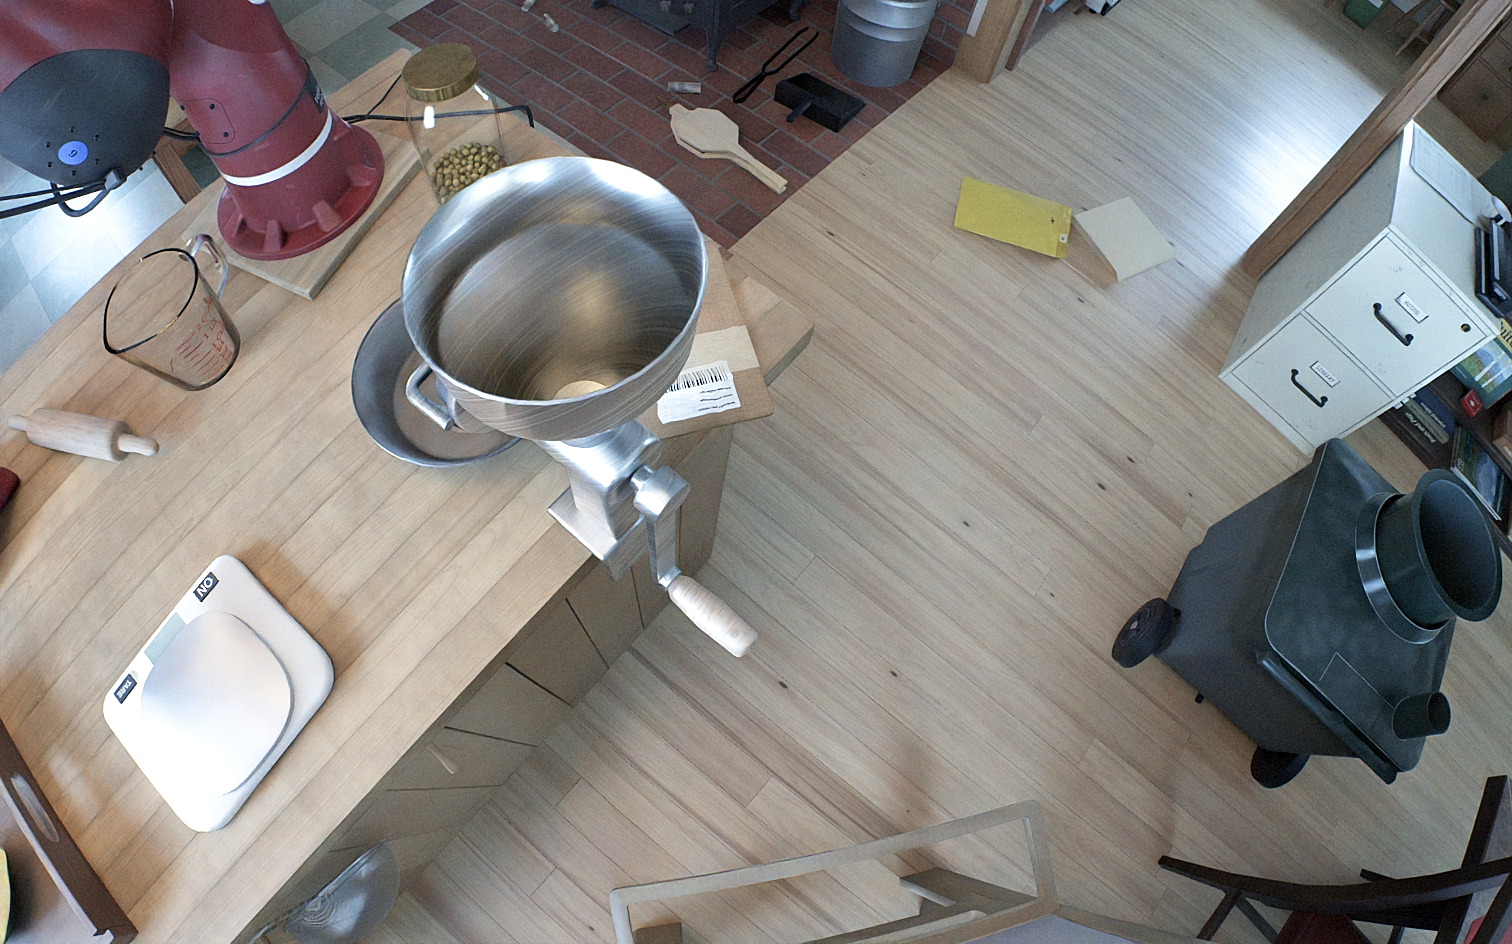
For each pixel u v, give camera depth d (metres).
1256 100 2.498
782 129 2.091
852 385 1.766
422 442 0.653
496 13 2.241
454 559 0.616
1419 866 1.377
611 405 0.322
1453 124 2.824
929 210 2.011
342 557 0.607
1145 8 2.663
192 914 0.473
